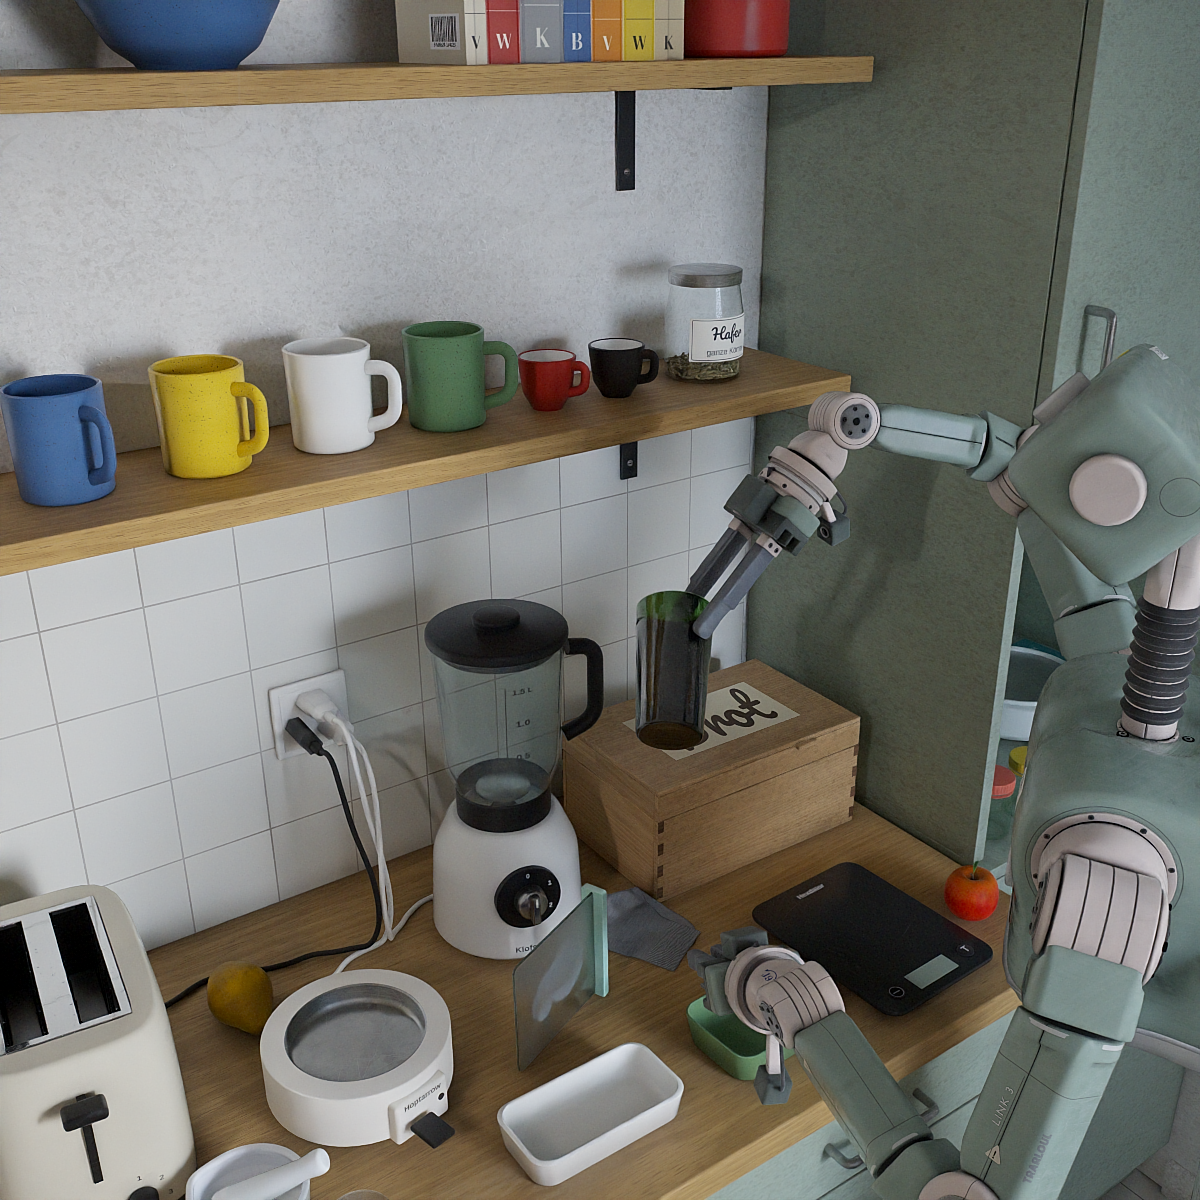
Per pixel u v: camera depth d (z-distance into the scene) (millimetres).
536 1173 1134
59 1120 1031
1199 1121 2152
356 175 1301
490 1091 1250
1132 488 847
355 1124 1159
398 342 1387
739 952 1108
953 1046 1345
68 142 1141
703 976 1120
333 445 1233
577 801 1620
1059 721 1012
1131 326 1377
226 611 1364
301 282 1304
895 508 1550
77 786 1332
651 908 1489
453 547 1503
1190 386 920
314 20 1229
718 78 1272
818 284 1567
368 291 1348
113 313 1210
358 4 1247
